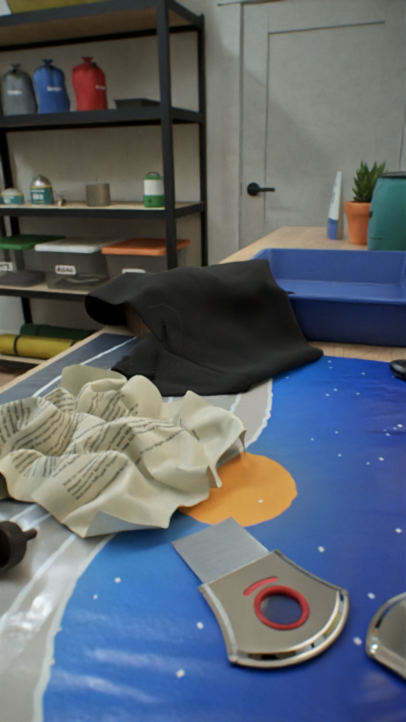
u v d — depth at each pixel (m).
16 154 2.907
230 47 2.333
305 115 2.348
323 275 0.844
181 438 0.346
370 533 0.282
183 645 0.219
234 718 0.190
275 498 0.313
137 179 2.714
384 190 0.911
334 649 0.216
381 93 2.209
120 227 2.841
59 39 2.575
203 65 2.374
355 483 0.326
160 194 2.328
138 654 0.216
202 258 2.715
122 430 0.334
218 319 0.539
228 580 0.245
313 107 2.326
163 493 0.317
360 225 1.205
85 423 0.349
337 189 1.269
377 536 0.280
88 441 0.328
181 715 0.191
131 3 1.994
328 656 0.213
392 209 0.905
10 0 2.234
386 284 0.819
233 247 2.644
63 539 0.282
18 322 3.313
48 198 2.585
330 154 2.368
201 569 0.256
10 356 2.889
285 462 0.349
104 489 0.305
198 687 0.201
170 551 0.272
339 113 2.299
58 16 2.106
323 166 2.395
